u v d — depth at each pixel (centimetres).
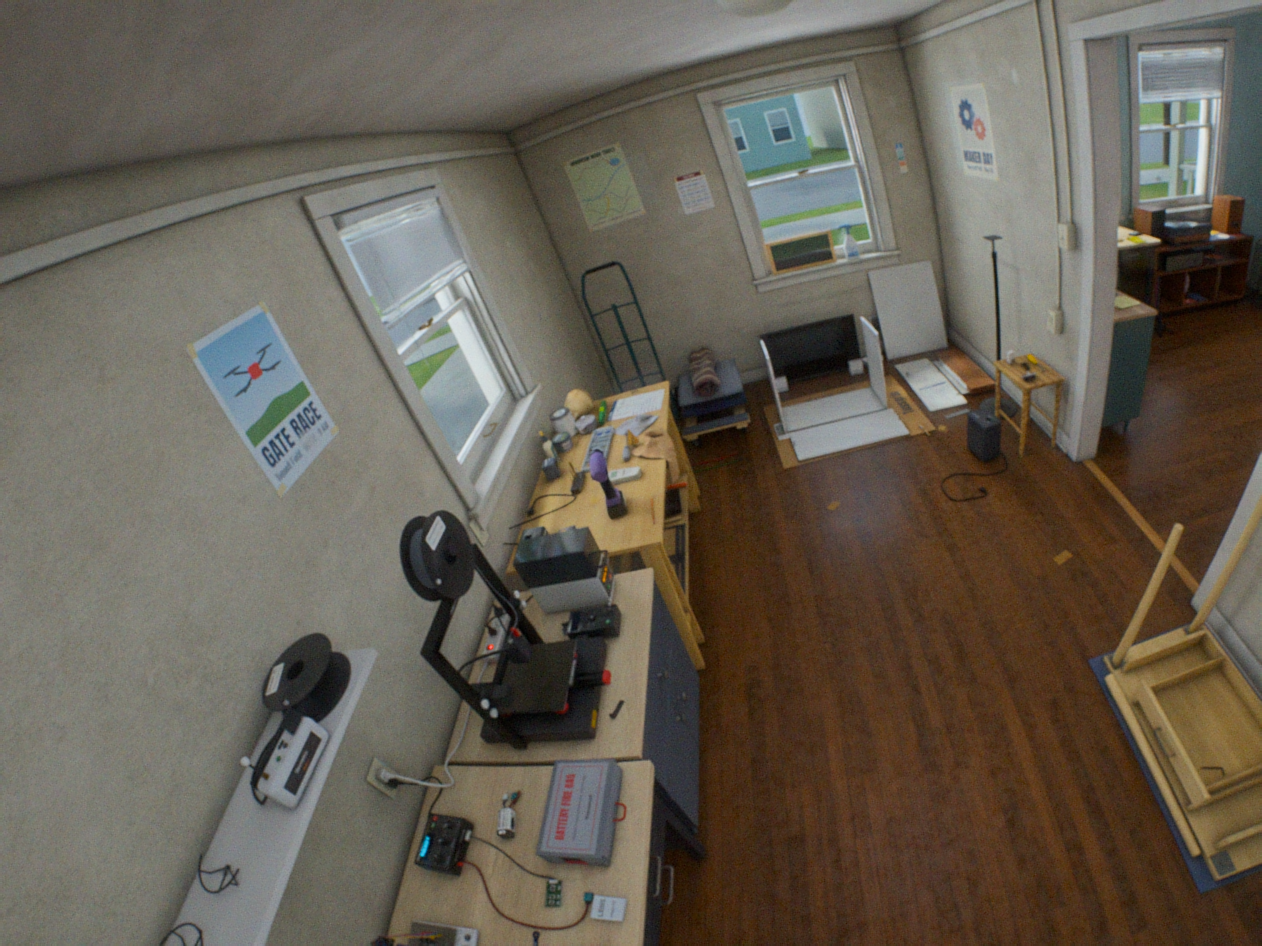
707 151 312.5
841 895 130.0
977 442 255.0
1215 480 174.6
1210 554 151.8
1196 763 97.8
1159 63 205.5
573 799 107.9
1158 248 259.4
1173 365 247.1
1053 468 231.2
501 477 218.4
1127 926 83.7
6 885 33.5
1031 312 236.7
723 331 394.2
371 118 140.5
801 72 269.0
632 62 217.5
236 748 79.1
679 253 360.0
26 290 51.3
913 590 214.3
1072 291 190.7
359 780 107.5
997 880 112.6
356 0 63.7
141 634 66.9
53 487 55.4
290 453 113.6
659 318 391.9
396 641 137.1
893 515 253.5
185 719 70.6
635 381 425.3
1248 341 230.4
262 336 108.1
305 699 83.1
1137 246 250.8
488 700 122.7
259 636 93.5
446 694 151.6
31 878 36.7
